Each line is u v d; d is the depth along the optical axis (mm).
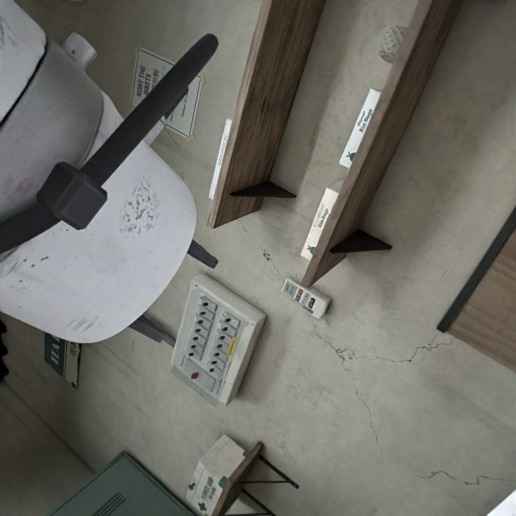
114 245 134
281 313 1476
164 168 152
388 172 1131
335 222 983
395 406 1349
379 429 1411
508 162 977
